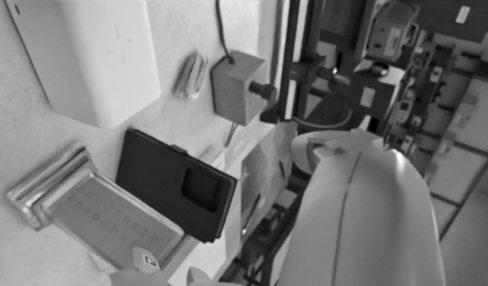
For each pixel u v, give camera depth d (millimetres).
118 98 350
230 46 636
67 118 402
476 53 4244
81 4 281
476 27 1623
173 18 487
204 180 453
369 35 1570
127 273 153
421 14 1716
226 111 648
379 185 103
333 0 1554
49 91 359
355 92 718
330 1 1563
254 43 707
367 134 171
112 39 317
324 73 761
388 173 109
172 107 559
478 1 1564
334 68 775
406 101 4557
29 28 310
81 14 284
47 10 286
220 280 2666
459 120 4508
